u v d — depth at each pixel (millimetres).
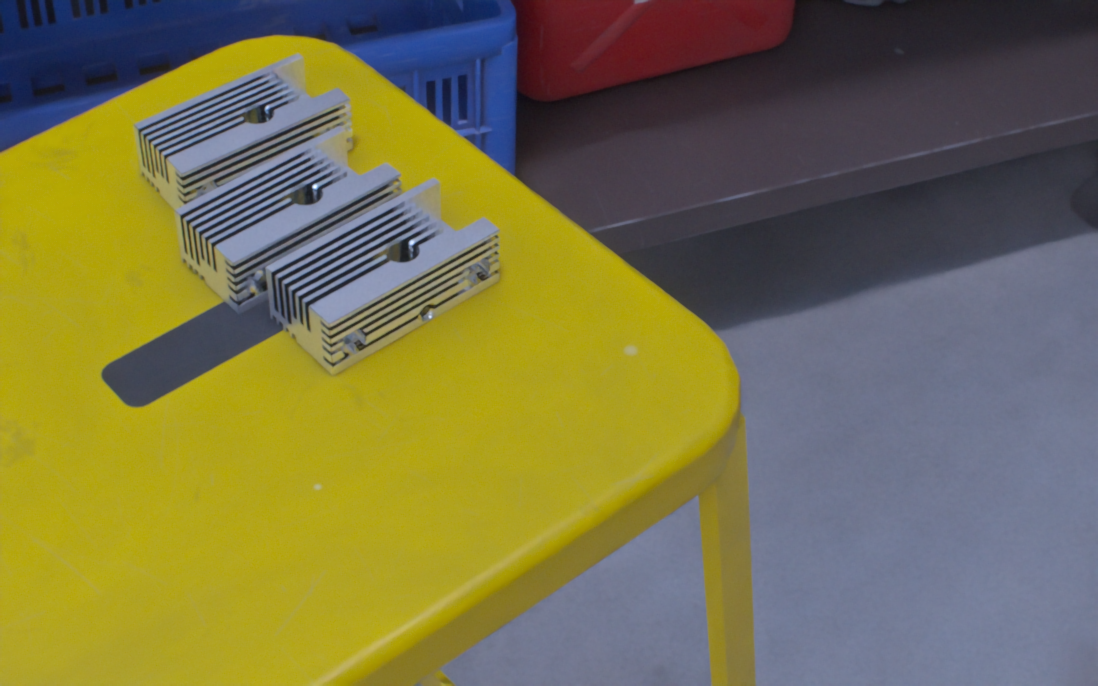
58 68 1463
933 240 1641
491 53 1257
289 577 555
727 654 691
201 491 577
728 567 661
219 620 542
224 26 1504
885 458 1459
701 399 609
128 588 550
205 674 529
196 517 570
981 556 1390
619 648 1327
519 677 1307
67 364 614
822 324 1563
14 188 677
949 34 1539
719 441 605
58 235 659
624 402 608
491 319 634
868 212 1665
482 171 688
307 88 721
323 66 731
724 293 1587
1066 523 1413
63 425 595
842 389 1511
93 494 575
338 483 581
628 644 1329
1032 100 1479
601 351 624
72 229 661
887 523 1412
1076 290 1600
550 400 608
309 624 543
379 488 580
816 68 1500
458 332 629
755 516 1415
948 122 1455
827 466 1452
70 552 558
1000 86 1491
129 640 536
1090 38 1544
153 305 635
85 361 615
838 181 1414
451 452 591
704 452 600
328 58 735
